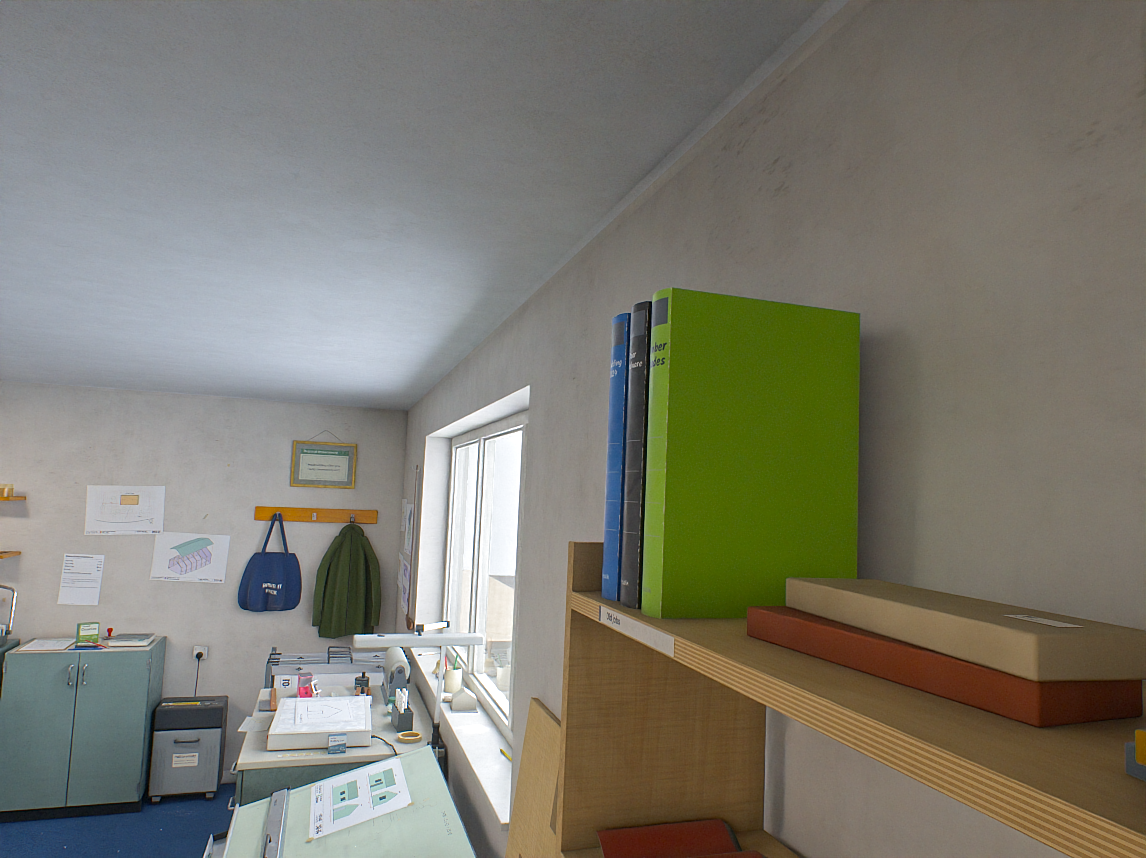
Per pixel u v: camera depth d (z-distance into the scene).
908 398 0.689
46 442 4.495
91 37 0.938
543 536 1.797
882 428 0.719
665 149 1.171
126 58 0.982
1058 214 0.556
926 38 0.697
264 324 2.588
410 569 4.189
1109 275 0.516
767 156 0.948
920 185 0.692
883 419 0.718
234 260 1.856
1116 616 0.497
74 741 4.085
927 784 0.319
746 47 0.901
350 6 0.856
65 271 2.022
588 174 1.274
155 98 1.082
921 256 0.685
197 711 4.384
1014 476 0.577
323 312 2.371
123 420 4.628
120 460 4.610
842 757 0.742
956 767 0.305
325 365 3.413
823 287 0.821
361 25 0.890
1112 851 0.244
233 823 2.371
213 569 4.729
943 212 0.663
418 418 4.519
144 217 1.577
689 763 0.813
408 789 2.372
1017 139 0.595
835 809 0.747
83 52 0.972
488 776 2.235
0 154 1.295
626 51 0.919
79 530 4.520
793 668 0.456
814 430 0.683
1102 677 0.353
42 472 4.480
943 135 0.669
